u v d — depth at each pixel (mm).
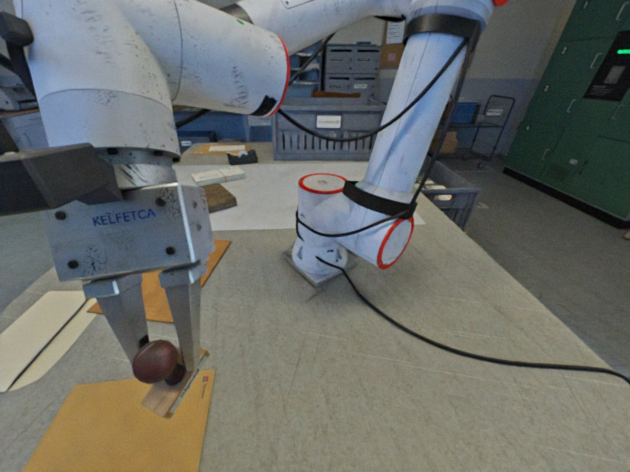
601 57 2360
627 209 2214
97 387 418
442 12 344
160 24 174
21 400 403
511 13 3130
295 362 458
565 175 2700
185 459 342
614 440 365
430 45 364
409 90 389
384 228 439
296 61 3235
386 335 505
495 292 604
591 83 2447
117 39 157
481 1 332
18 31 140
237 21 217
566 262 1917
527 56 3396
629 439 366
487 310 559
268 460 344
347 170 1300
